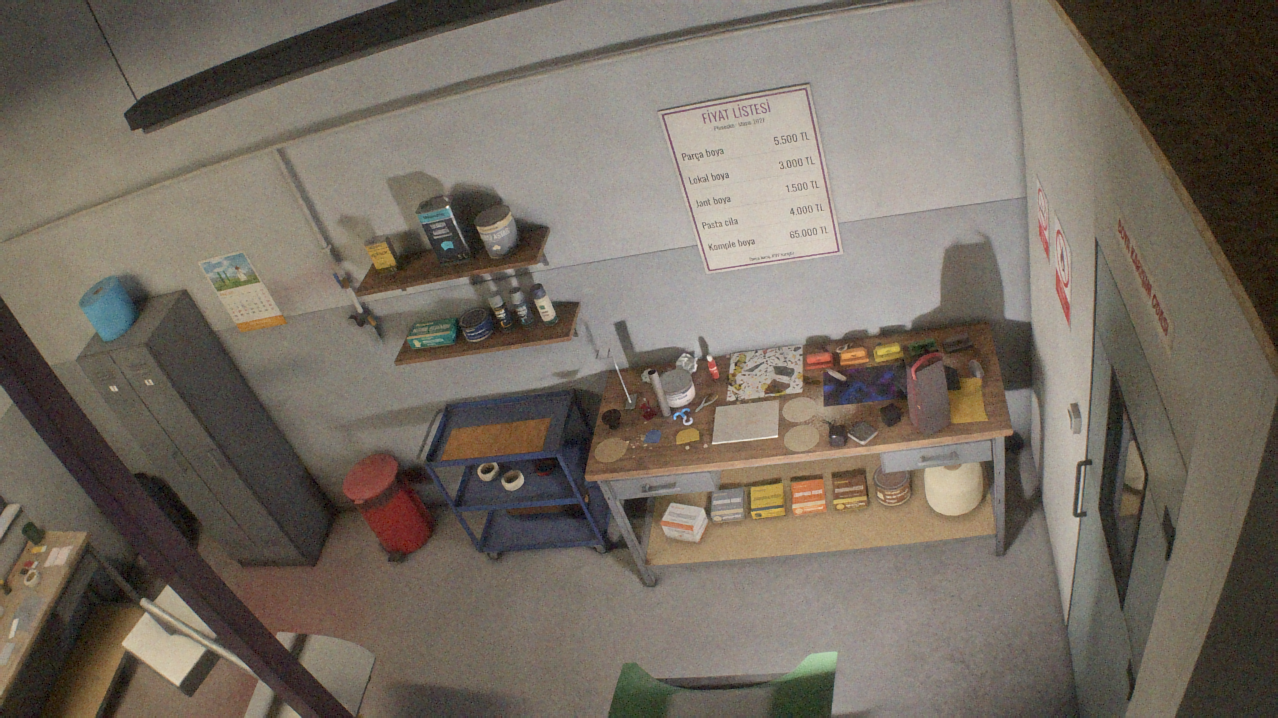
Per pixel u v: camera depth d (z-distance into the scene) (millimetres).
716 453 3864
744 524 4434
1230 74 1803
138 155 3962
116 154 3969
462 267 3927
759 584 4355
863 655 3895
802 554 4210
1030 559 3994
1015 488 4324
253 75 1694
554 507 4874
